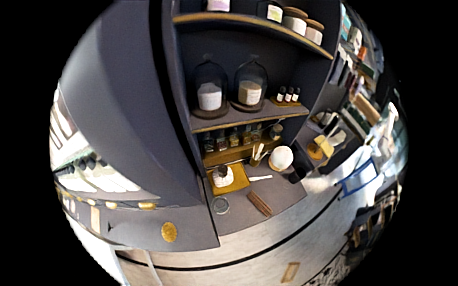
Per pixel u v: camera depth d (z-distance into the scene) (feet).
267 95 1.506
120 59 0.174
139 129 0.347
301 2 0.389
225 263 2.173
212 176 1.694
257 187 1.784
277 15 0.439
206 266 2.023
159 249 0.909
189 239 1.149
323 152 1.809
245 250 2.551
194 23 0.391
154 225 1.180
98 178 0.494
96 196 0.620
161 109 0.661
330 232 2.365
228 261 2.237
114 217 0.974
